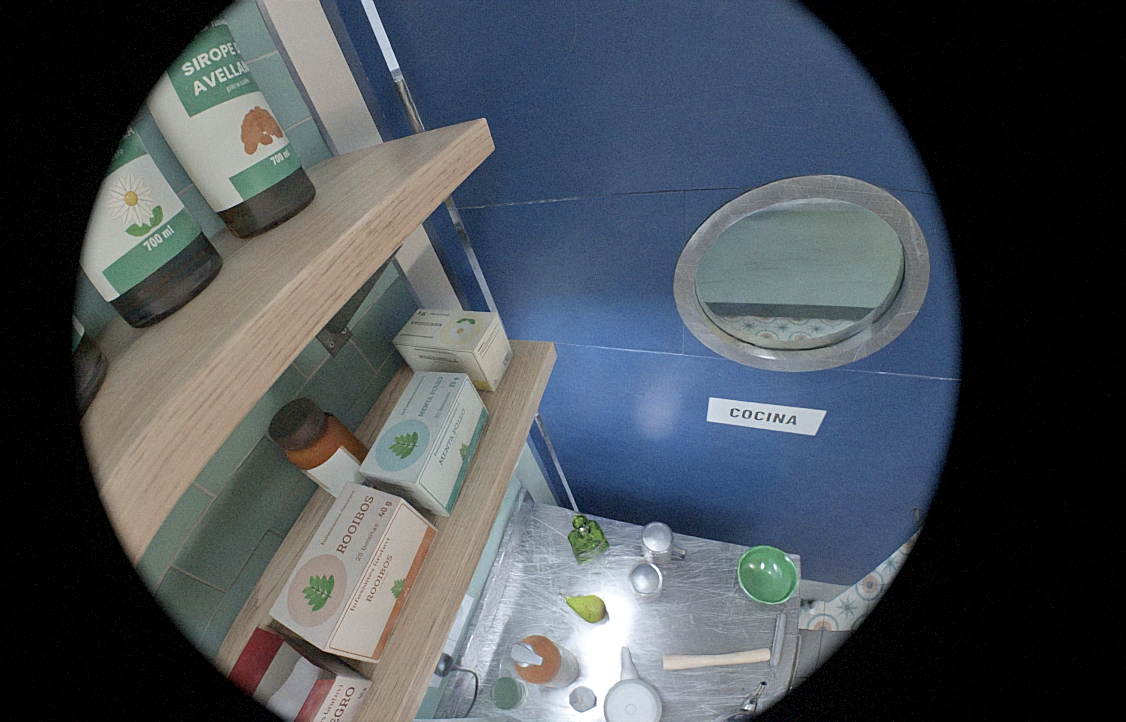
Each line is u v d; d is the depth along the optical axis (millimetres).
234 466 351
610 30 365
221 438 150
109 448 123
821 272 2051
